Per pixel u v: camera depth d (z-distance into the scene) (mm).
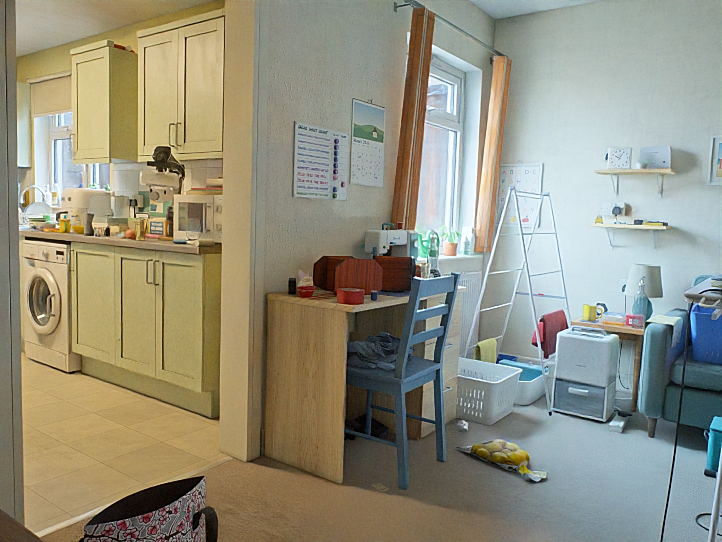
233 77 2494
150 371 3290
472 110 4208
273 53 2524
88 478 2366
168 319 3179
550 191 4089
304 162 2728
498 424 3168
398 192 3291
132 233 3371
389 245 3058
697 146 3548
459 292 3044
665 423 3276
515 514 2200
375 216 3240
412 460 2659
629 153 3632
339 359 2365
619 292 3856
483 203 4163
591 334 3336
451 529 2078
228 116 2525
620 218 3828
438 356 2631
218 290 3067
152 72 3573
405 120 3246
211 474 2444
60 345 3834
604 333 3301
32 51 5022
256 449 2617
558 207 4062
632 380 3823
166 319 3189
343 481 2424
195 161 3846
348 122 2979
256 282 2534
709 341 3163
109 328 3516
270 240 2603
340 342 2357
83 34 4474
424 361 2653
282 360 2554
